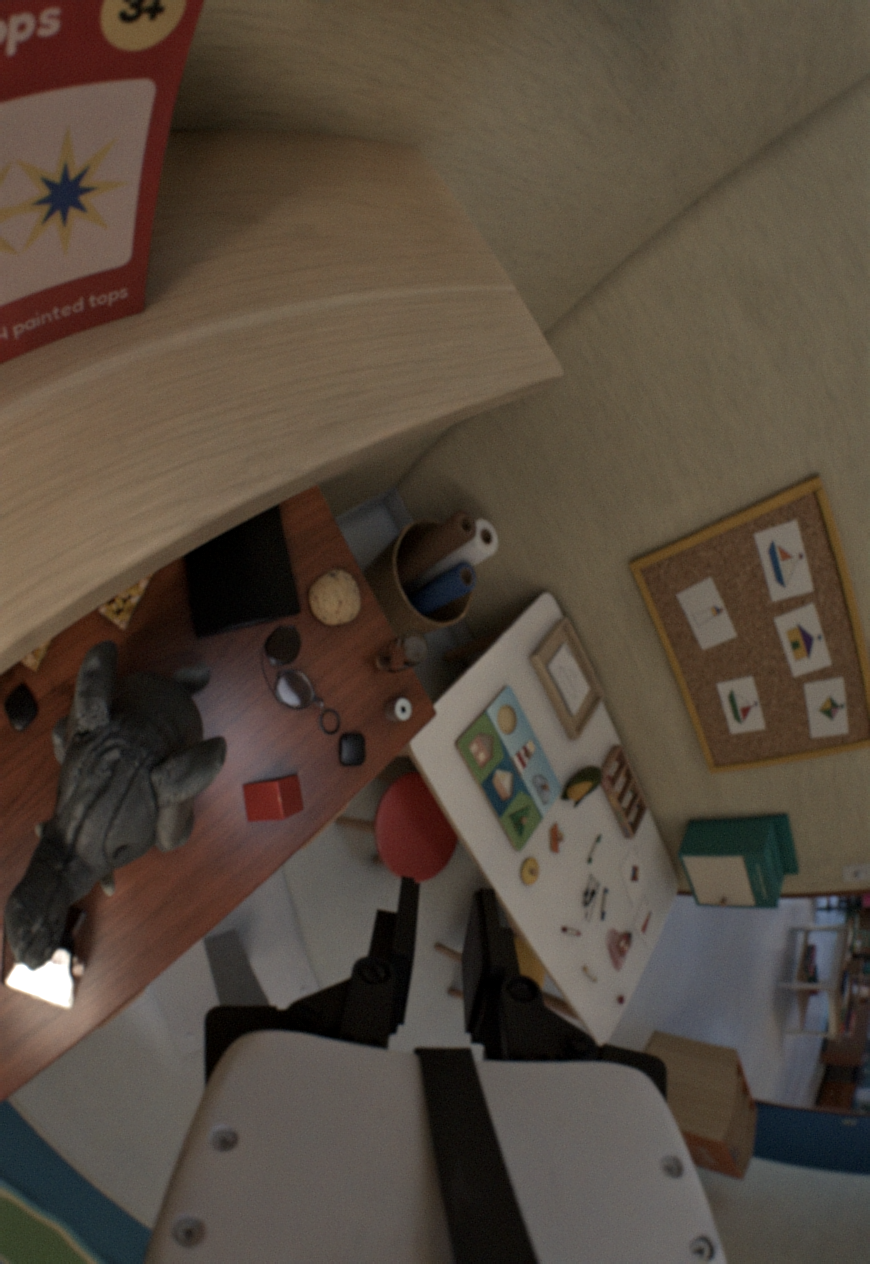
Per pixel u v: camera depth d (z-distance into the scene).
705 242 0.675
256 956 1.037
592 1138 0.053
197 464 0.145
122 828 0.247
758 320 0.675
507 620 1.508
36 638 0.108
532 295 0.741
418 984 1.294
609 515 1.103
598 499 1.106
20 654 0.106
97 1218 0.406
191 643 0.492
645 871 1.298
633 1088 0.065
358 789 0.573
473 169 0.351
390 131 0.261
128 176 0.086
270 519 0.570
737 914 2.717
